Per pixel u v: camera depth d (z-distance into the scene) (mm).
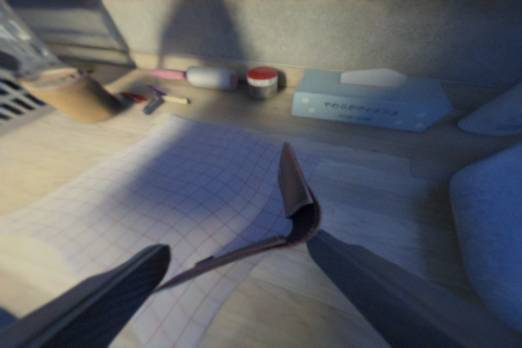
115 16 368
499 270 97
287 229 184
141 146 272
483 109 252
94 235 185
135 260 74
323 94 260
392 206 200
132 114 333
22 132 304
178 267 165
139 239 182
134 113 335
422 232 181
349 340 131
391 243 175
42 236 186
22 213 203
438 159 244
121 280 60
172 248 175
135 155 261
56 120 326
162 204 207
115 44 440
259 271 162
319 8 258
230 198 210
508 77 267
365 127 292
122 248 177
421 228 183
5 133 299
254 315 142
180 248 175
